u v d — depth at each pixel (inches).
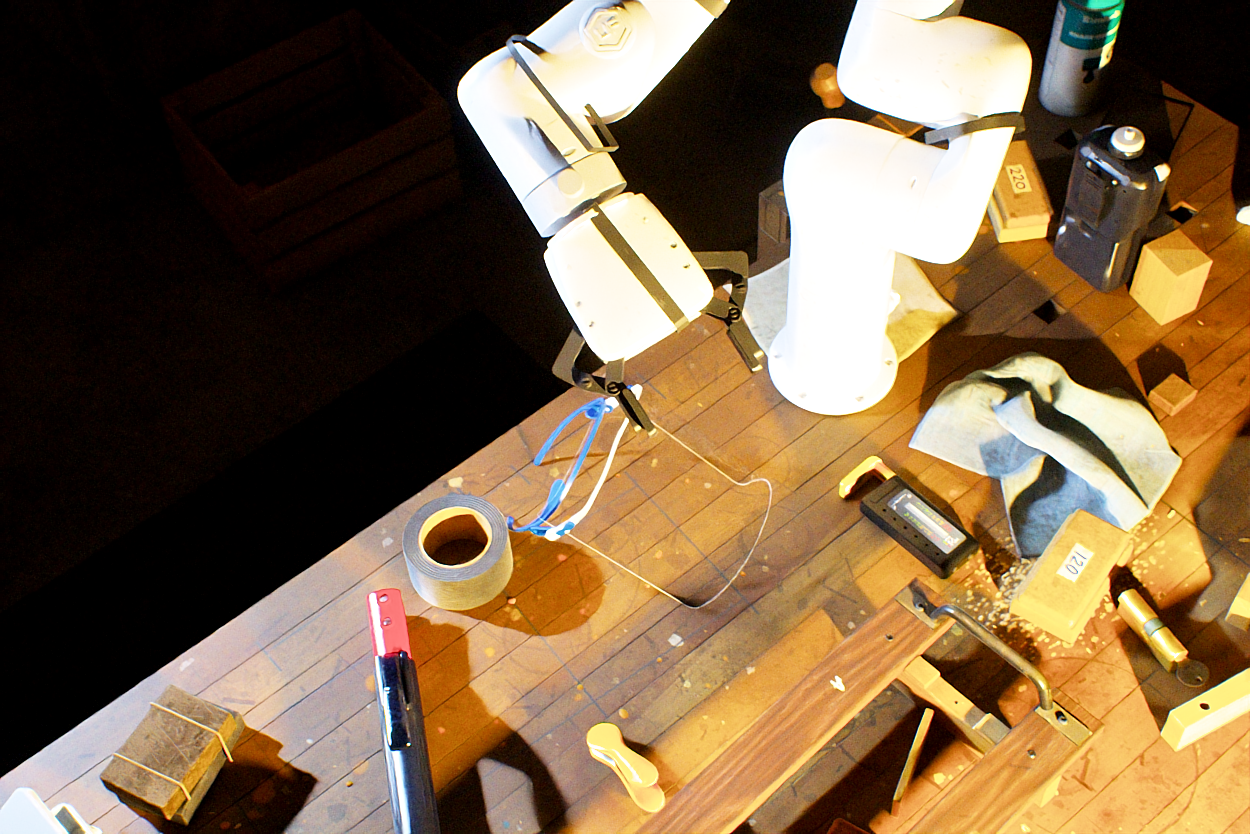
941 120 58.81
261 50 121.98
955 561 63.31
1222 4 132.17
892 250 63.68
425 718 61.28
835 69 77.44
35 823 55.42
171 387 114.93
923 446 67.21
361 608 64.05
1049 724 57.97
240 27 119.57
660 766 59.81
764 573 64.17
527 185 51.57
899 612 60.68
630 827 58.56
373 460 110.63
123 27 113.53
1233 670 61.13
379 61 123.59
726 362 70.13
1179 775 58.91
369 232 120.22
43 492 110.36
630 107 55.04
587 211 51.02
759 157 125.14
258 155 125.67
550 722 60.97
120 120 130.12
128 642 103.50
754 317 71.38
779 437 67.81
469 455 110.53
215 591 105.30
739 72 121.09
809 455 67.24
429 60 120.08
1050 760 57.22
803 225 61.35
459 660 62.58
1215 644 61.74
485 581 62.84
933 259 59.90
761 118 127.47
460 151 125.49
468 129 122.58
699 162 125.11
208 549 107.12
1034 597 61.57
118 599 105.29
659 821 56.50
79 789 60.35
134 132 129.31
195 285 120.16
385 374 114.65
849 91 60.13
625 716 60.93
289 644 63.30
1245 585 61.20
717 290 72.42
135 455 111.76
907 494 65.01
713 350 70.53
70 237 123.29
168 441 112.31
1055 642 62.01
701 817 56.52
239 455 111.39
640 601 63.69
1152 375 68.81
